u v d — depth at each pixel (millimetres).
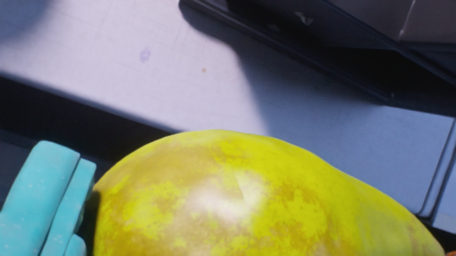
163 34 446
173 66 454
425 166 598
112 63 432
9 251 75
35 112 1228
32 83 411
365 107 549
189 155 102
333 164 543
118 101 439
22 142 1091
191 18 454
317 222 96
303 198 97
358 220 104
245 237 91
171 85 456
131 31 434
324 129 532
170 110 459
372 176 568
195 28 457
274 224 93
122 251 93
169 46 450
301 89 513
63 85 419
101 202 103
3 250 74
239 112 488
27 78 408
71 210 88
